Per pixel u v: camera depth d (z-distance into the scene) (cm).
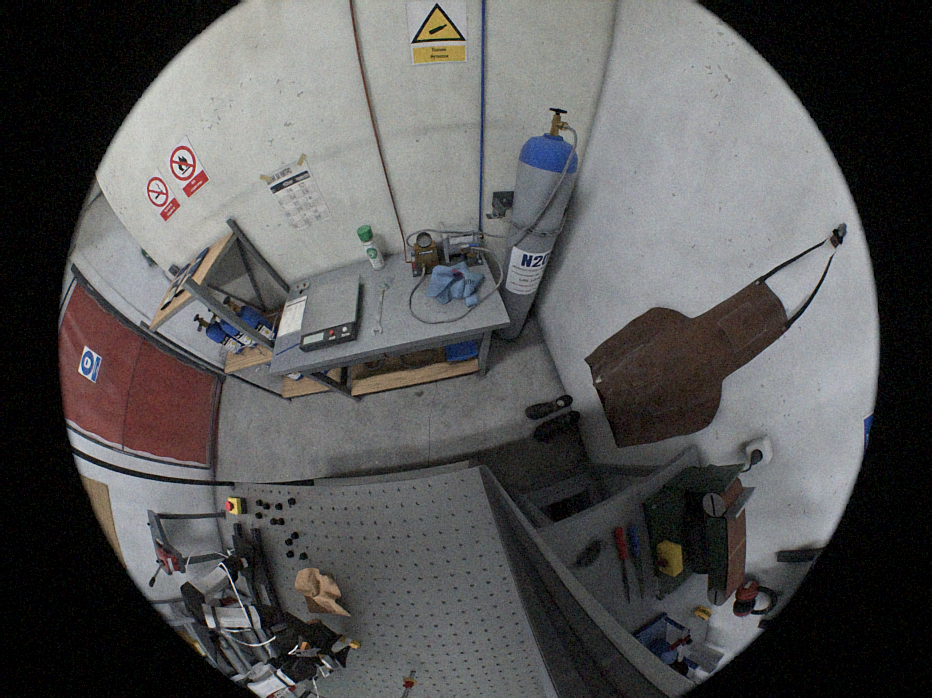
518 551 10.0
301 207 65.2
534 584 6.4
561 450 128.9
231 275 74.3
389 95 40.7
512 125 57.6
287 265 86.2
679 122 25.2
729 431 34.7
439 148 62.5
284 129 36.7
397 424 138.9
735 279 30.3
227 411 134.7
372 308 85.8
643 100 30.5
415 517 52.2
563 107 50.5
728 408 35.9
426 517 52.3
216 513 79.6
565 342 136.0
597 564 35.0
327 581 36.8
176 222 34.7
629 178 54.2
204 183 33.0
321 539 45.8
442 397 147.8
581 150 67.6
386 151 58.6
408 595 39.1
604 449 105.6
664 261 53.4
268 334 87.4
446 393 149.2
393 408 144.0
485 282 91.2
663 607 20.8
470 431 136.9
